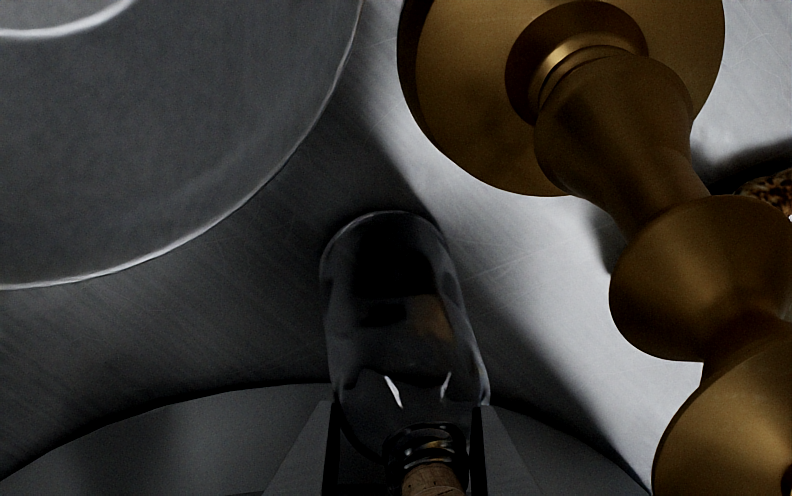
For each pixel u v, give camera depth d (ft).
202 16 0.878
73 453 1.143
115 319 1.104
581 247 1.127
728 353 0.593
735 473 0.559
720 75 1.038
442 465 0.841
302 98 0.799
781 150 1.092
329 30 0.779
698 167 1.091
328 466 0.840
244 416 1.119
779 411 0.540
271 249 1.082
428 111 0.974
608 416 1.261
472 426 0.900
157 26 0.902
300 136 0.790
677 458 0.557
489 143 0.992
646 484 1.330
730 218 0.658
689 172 0.753
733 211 0.660
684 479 0.564
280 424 1.107
